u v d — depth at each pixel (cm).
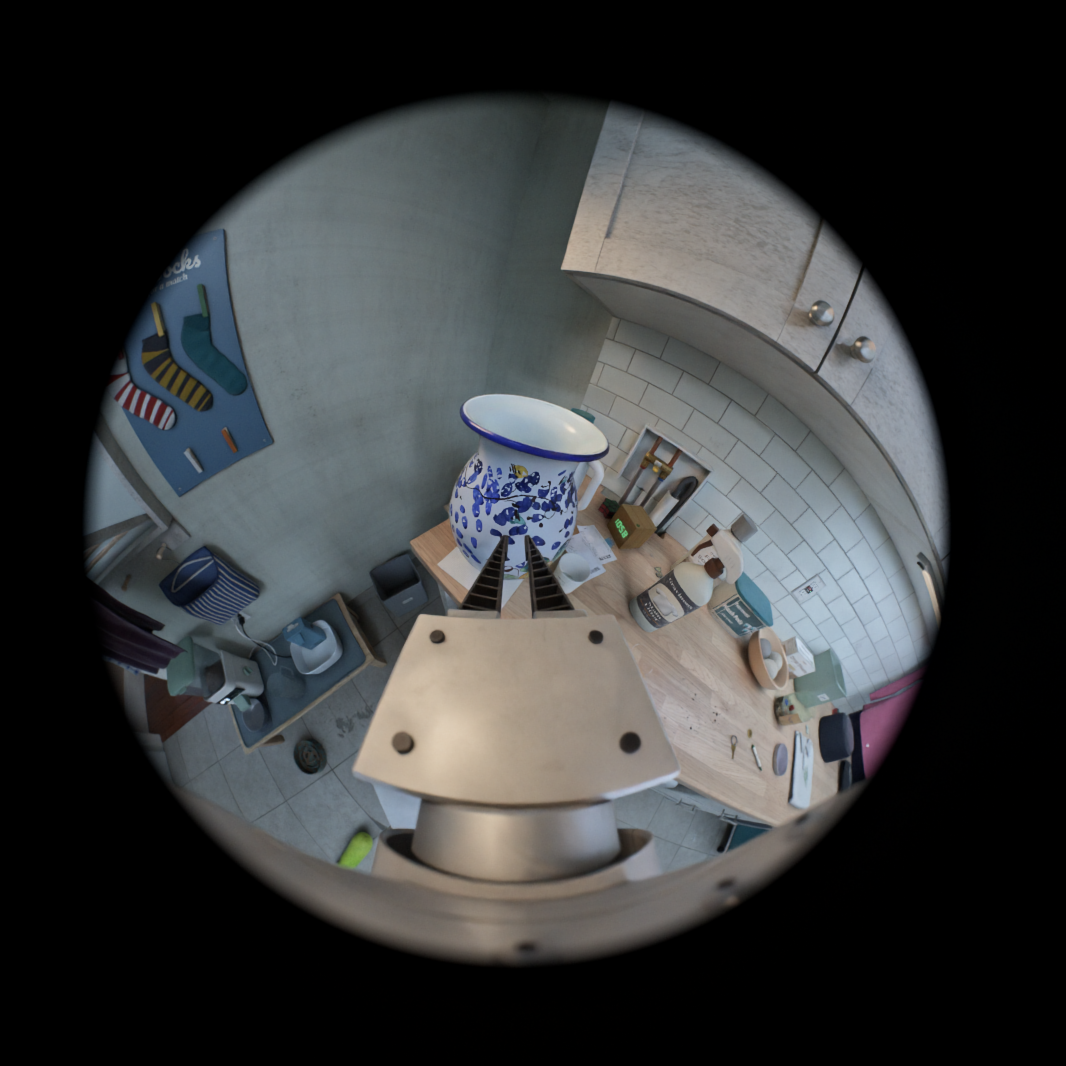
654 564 53.7
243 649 45.8
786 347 9.5
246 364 19.3
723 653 37.1
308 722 55.6
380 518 88.8
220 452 22.9
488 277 48.4
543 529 26.1
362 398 51.9
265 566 49.0
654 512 61.3
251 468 33.5
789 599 37.0
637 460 61.0
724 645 38.7
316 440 47.5
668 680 32.2
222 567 30.2
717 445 42.1
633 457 61.5
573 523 30.4
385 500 85.5
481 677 5.8
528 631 7.7
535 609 10.8
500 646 7.0
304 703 48.5
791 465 28.2
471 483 26.2
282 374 28.5
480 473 25.4
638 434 57.2
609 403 58.2
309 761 41.5
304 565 65.0
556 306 49.6
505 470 22.8
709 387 36.4
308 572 68.1
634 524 48.9
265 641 56.9
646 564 53.0
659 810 48.6
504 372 77.5
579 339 52.6
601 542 54.6
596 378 56.3
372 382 51.0
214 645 31.6
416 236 25.0
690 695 29.9
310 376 35.1
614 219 12.1
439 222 24.3
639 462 60.8
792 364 10.7
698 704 28.4
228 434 23.0
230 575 33.2
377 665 82.6
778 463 30.9
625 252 15.3
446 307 49.2
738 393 31.7
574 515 29.8
